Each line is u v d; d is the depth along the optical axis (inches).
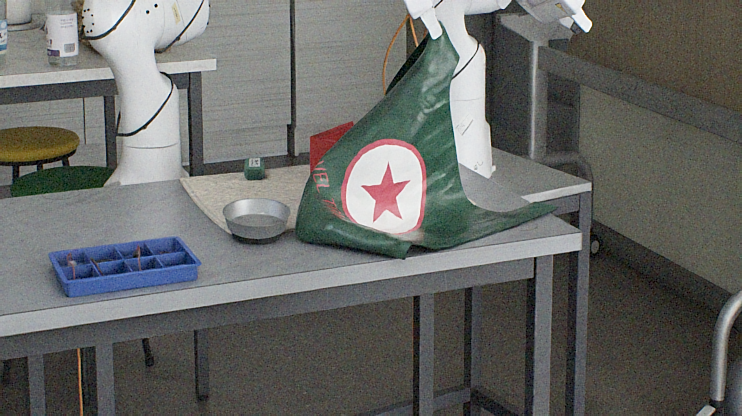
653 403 141.95
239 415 139.56
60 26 130.19
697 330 161.04
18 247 82.41
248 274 77.67
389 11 239.51
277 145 238.61
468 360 130.19
